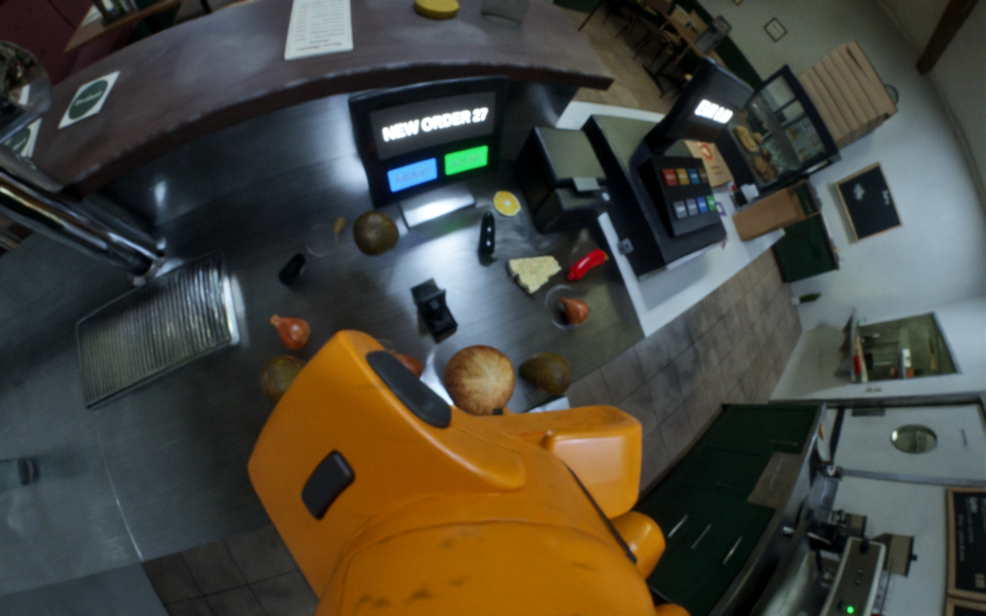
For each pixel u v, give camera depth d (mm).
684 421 1813
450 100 339
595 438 124
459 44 344
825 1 1220
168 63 176
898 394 1106
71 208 122
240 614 687
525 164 541
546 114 596
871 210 1835
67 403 174
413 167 390
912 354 1611
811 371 2261
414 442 59
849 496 904
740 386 2173
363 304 438
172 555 626
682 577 846
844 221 2218
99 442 199
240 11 225
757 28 2130
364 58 285
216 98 205
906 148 1209
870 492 803
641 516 370
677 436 1765
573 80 447
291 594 829
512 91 488
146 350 261
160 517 228
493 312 513
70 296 202
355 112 279
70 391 182
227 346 328
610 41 2733
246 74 223
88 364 200
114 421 223
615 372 1665
